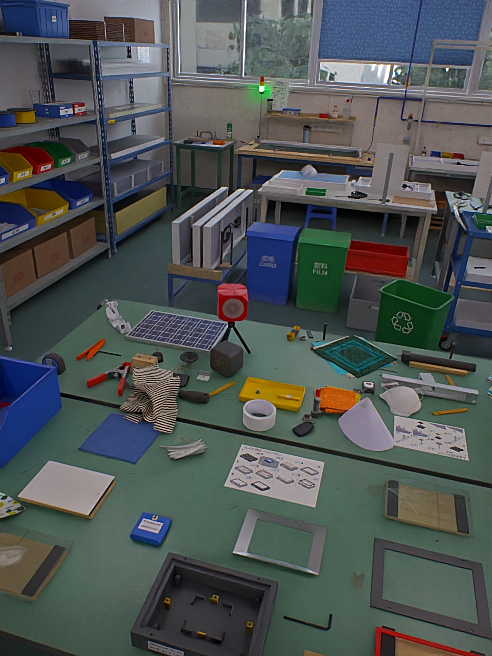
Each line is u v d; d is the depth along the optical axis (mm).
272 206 6760
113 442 1482
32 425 1480
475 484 1423
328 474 1410
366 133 6153
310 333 2099
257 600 1043
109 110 4830
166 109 5565
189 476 1382
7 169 3519
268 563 1158
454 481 1407
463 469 1449
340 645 1004
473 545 1224
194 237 3774
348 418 1564
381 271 4295
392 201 4077
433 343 3255
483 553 1205
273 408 1584
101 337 2014
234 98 6373
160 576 1057
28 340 3497
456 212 3292
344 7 5599
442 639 1023
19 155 3669
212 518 1262
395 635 1005
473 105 5736
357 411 1537
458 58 5532
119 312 2207
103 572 1121
